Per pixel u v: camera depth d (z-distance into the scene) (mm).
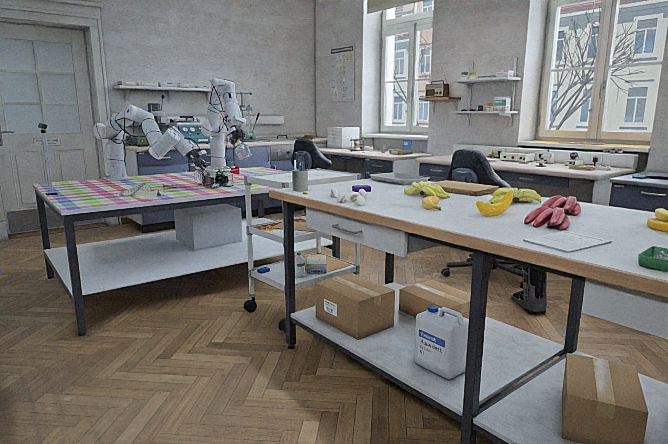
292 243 2428
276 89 6389
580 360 1708
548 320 2911
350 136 6052
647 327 1157
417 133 5848
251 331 2757
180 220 3727
